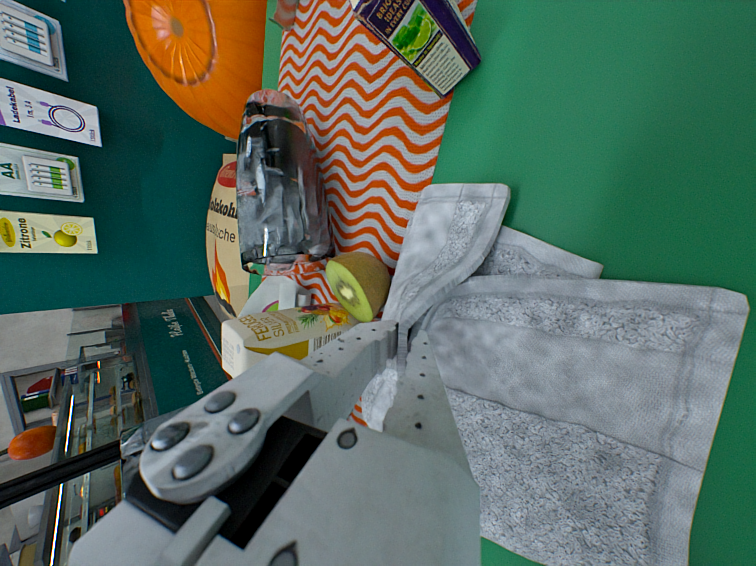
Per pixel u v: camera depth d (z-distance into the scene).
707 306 0.087
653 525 0.099
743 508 0.087
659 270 0.097
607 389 0.106
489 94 0.134
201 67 0.334
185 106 0.385
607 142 0.104
